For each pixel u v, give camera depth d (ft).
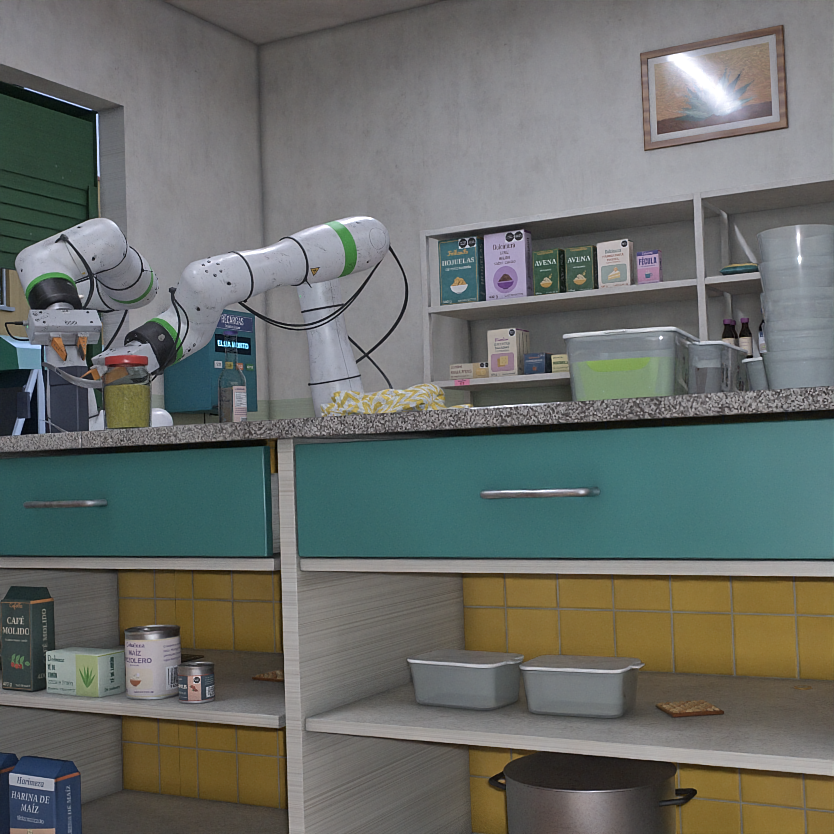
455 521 5.938
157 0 18.397
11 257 16.628
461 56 18.739
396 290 19.204
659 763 6.456
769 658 7.059
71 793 7.467
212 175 19.333
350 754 6.742
